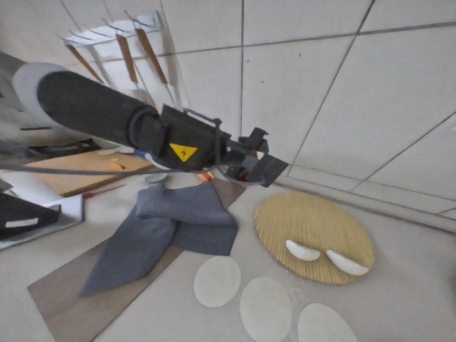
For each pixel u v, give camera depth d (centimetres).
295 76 23.4
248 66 25.4
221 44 24.8
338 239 26.6
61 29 39.2
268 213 31.6
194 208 31.3
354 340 15.5
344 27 17.5
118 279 18.9
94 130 9.2
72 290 17.9
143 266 20.0
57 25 38.8
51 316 15.8
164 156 11.2
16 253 21.8
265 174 18.6
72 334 14.7
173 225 25.4
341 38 18.3
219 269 21.2
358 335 16.0
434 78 17.4
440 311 18.3
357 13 16.4
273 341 15.2
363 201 35.1
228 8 21.0
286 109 28.1
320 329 16.1
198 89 33.8
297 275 21.2
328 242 25.9
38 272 19.7
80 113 8.3
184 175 46.8
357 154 28.5
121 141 10.1
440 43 15.5
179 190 38.2
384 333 16.2
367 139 25.6
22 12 41.1
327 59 20.3
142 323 15.9
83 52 42.2
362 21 16.7
